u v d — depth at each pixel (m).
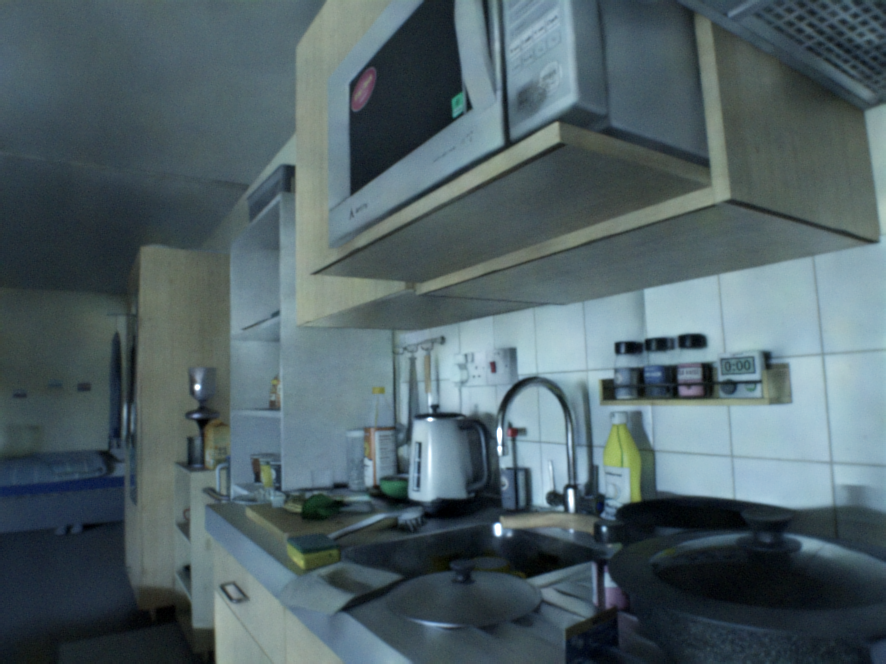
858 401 0.762
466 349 1.547
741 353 0.858
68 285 6.247
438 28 0.731
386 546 1.075
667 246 0.737
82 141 2.788
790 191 0.615
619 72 0.514
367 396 1.817
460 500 1.287
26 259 5.029
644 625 0.540
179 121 2.647
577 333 1.210
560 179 0.537
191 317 3.320
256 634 1.135
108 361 6.714
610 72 0.507
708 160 0.587
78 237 4.436
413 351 1.700
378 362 1.849
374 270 0.912
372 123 0.876
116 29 1.941
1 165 3.003
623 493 0.992
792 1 0.531
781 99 0.629
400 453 1.850
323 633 0.779
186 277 3.327
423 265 0.888
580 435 1.195
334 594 0.756
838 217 0.676
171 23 1.932
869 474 0.747
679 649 0.493
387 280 0.997
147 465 3.117
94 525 5.456
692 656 0.482
